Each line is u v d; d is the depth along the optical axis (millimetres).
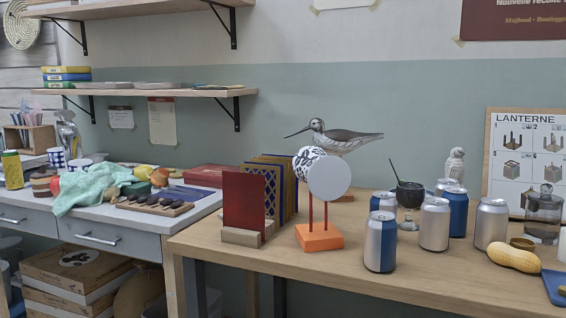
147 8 1434
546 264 816
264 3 1394
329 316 1545
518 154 1092
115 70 1734
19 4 1827
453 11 1163
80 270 1529
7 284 1797
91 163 1432
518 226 1015
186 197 1279
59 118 1747
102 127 1836
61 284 1496
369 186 1374
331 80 1352
